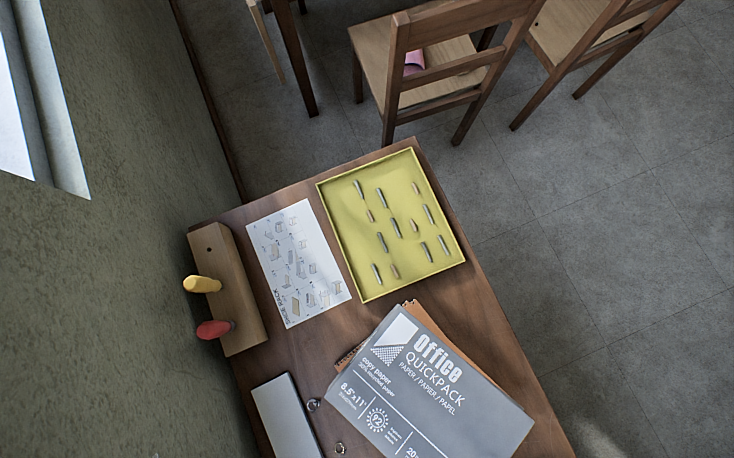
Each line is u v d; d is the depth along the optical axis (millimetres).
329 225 795
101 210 562
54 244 444
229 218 805
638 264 1483
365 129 1650
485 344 732
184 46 1642
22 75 585
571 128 1625
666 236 1506
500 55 1006
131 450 430
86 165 572
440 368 598
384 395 591
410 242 779
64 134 573
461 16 791
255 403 718
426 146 1624
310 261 778
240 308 691
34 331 372
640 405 1366
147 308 574
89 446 379
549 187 1566
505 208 1550
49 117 581
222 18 1805
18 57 593
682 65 1681
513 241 1518
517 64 1705
